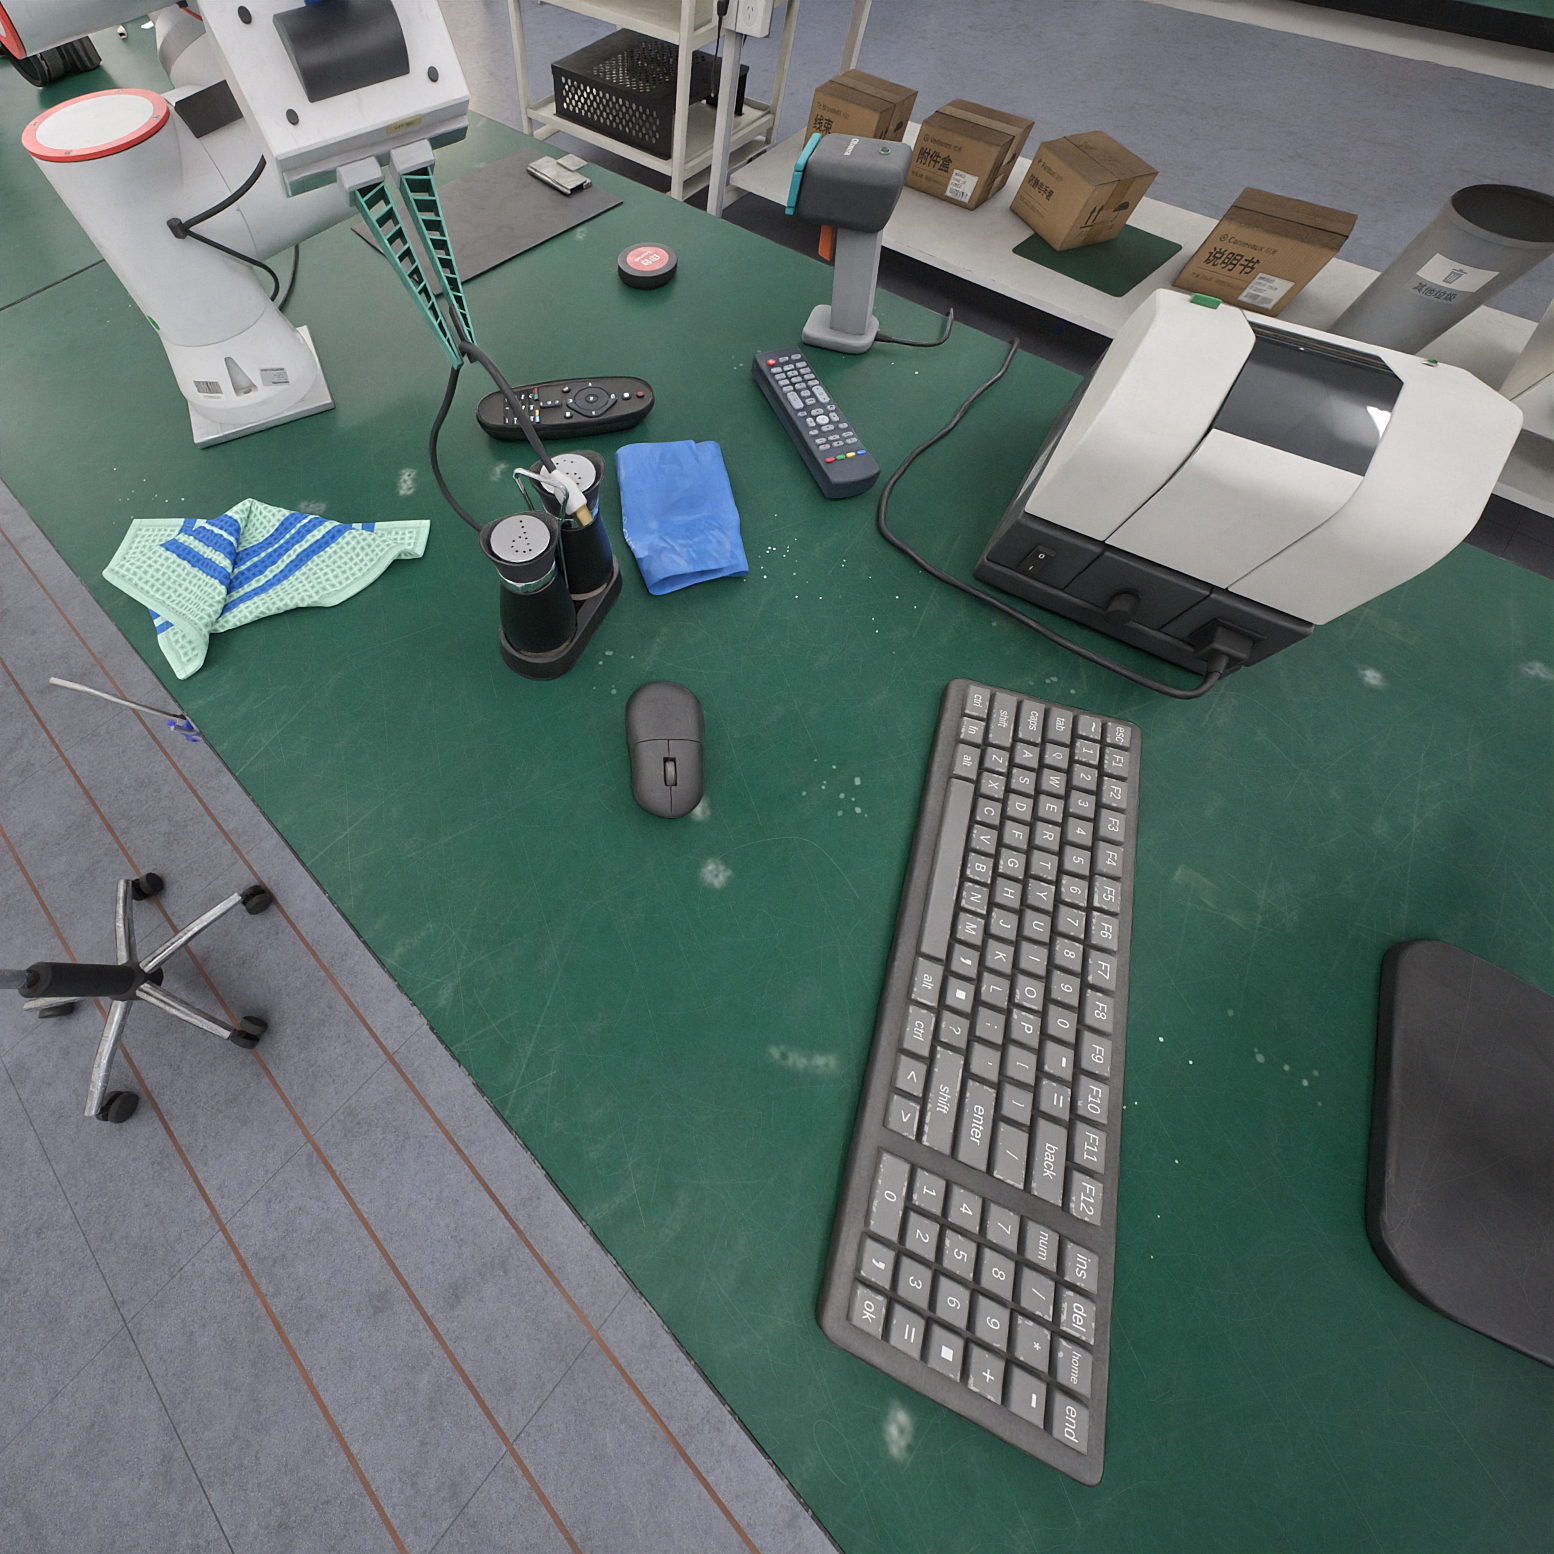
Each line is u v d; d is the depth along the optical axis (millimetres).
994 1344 287
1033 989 350
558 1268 949
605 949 394
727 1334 311
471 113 916
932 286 1968
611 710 468
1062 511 416
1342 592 359
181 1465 876
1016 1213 309
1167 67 2517
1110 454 374
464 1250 965
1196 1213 321
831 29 2847
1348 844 398
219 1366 920
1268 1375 294
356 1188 1007
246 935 1194
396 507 573
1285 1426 286
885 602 498
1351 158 2158
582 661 489
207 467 610
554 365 651
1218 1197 324
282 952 1177
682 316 676
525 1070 367
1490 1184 310
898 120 1799
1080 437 381
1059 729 418
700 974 384
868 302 595
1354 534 337
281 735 474
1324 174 2124
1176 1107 342
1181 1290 309
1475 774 413
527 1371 900
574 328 676
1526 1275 295
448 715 474
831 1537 279
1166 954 375
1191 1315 305
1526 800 404
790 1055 363
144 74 1044
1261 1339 300
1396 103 2301
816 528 535
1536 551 1417
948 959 366
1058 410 582
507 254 742
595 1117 354
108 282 767
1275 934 377
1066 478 398
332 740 470
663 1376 890
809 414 563
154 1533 848
